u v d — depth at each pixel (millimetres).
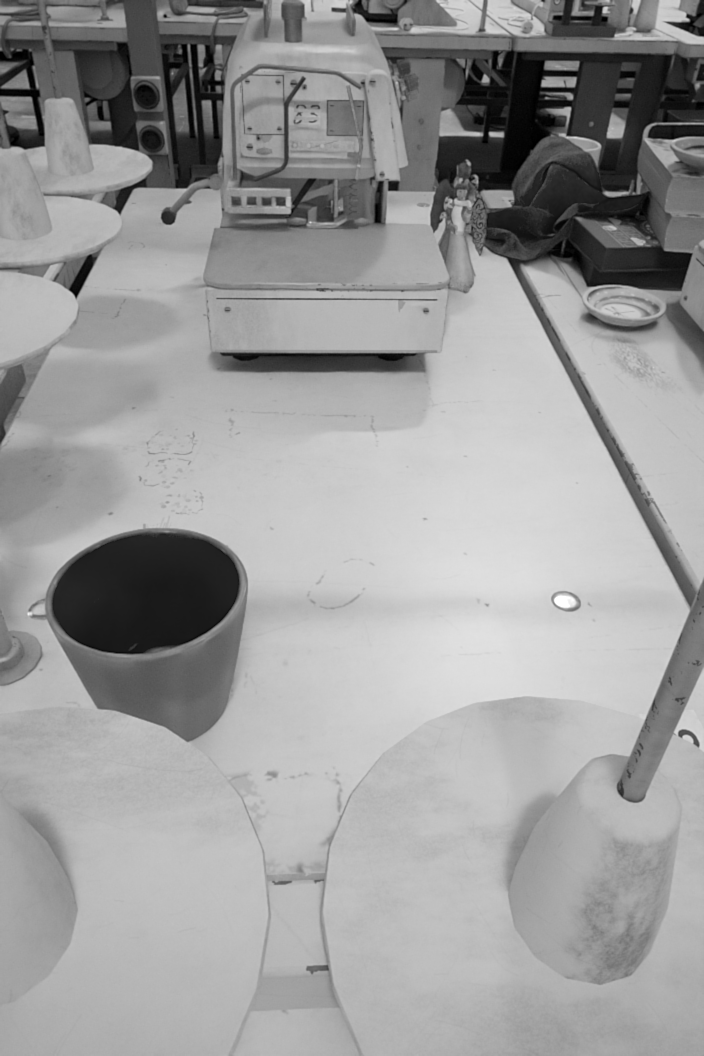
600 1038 189
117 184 653
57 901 195
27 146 4200
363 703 506
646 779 171
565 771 245
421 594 584
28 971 190
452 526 645
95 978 196
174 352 861
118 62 2722
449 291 1006
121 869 218
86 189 641
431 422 766
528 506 668
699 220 949
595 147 1212
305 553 615
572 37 2472
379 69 749
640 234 1016
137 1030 188
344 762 472
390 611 569
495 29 2557
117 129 3489
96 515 644
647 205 1055
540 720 260
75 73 2500
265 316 773
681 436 768
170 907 210
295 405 783
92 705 499
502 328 928
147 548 487
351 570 601
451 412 781
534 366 859
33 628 547
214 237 837
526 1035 189
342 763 472
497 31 2526
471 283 1011
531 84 3457
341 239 843
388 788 239
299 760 472
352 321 780
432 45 2458
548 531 643
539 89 3437
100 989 194
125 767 242
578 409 792
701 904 215
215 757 472
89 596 475
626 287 985
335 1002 213
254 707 501
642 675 530
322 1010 374
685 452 747
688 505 684
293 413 772
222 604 489
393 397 800
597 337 928
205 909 210
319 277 763
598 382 846
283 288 754
